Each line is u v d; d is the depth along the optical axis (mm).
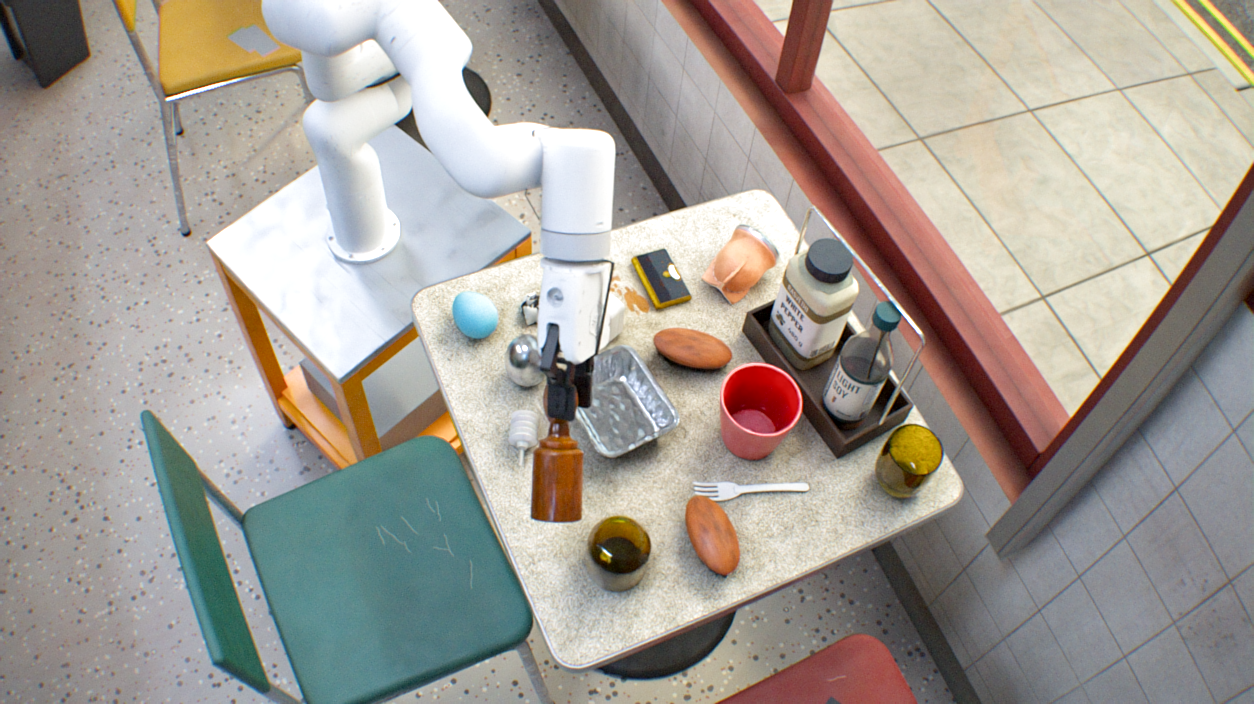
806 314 1320
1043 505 1353
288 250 1623
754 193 1601
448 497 1555
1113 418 1158
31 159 2539
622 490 1298
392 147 1767
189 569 1097
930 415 1698
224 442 2101
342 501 1536
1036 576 1519
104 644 1813
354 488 1550
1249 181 961
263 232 1641
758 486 1304
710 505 1252
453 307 1389
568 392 1105
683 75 2202
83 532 1944
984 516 1623
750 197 1596
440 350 1396
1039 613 1536
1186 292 978
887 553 2006
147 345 2221
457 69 1022
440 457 1592
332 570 1471
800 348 1373
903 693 1423
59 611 1836
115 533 1953
